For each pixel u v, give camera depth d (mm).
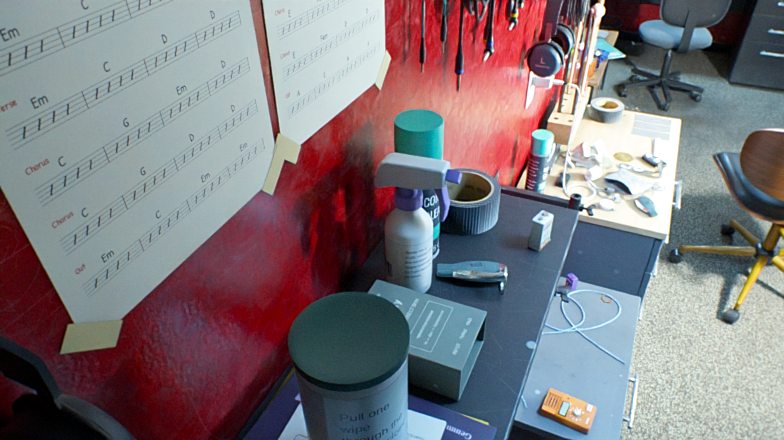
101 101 329
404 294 639
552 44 1361
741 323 2412
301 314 428
